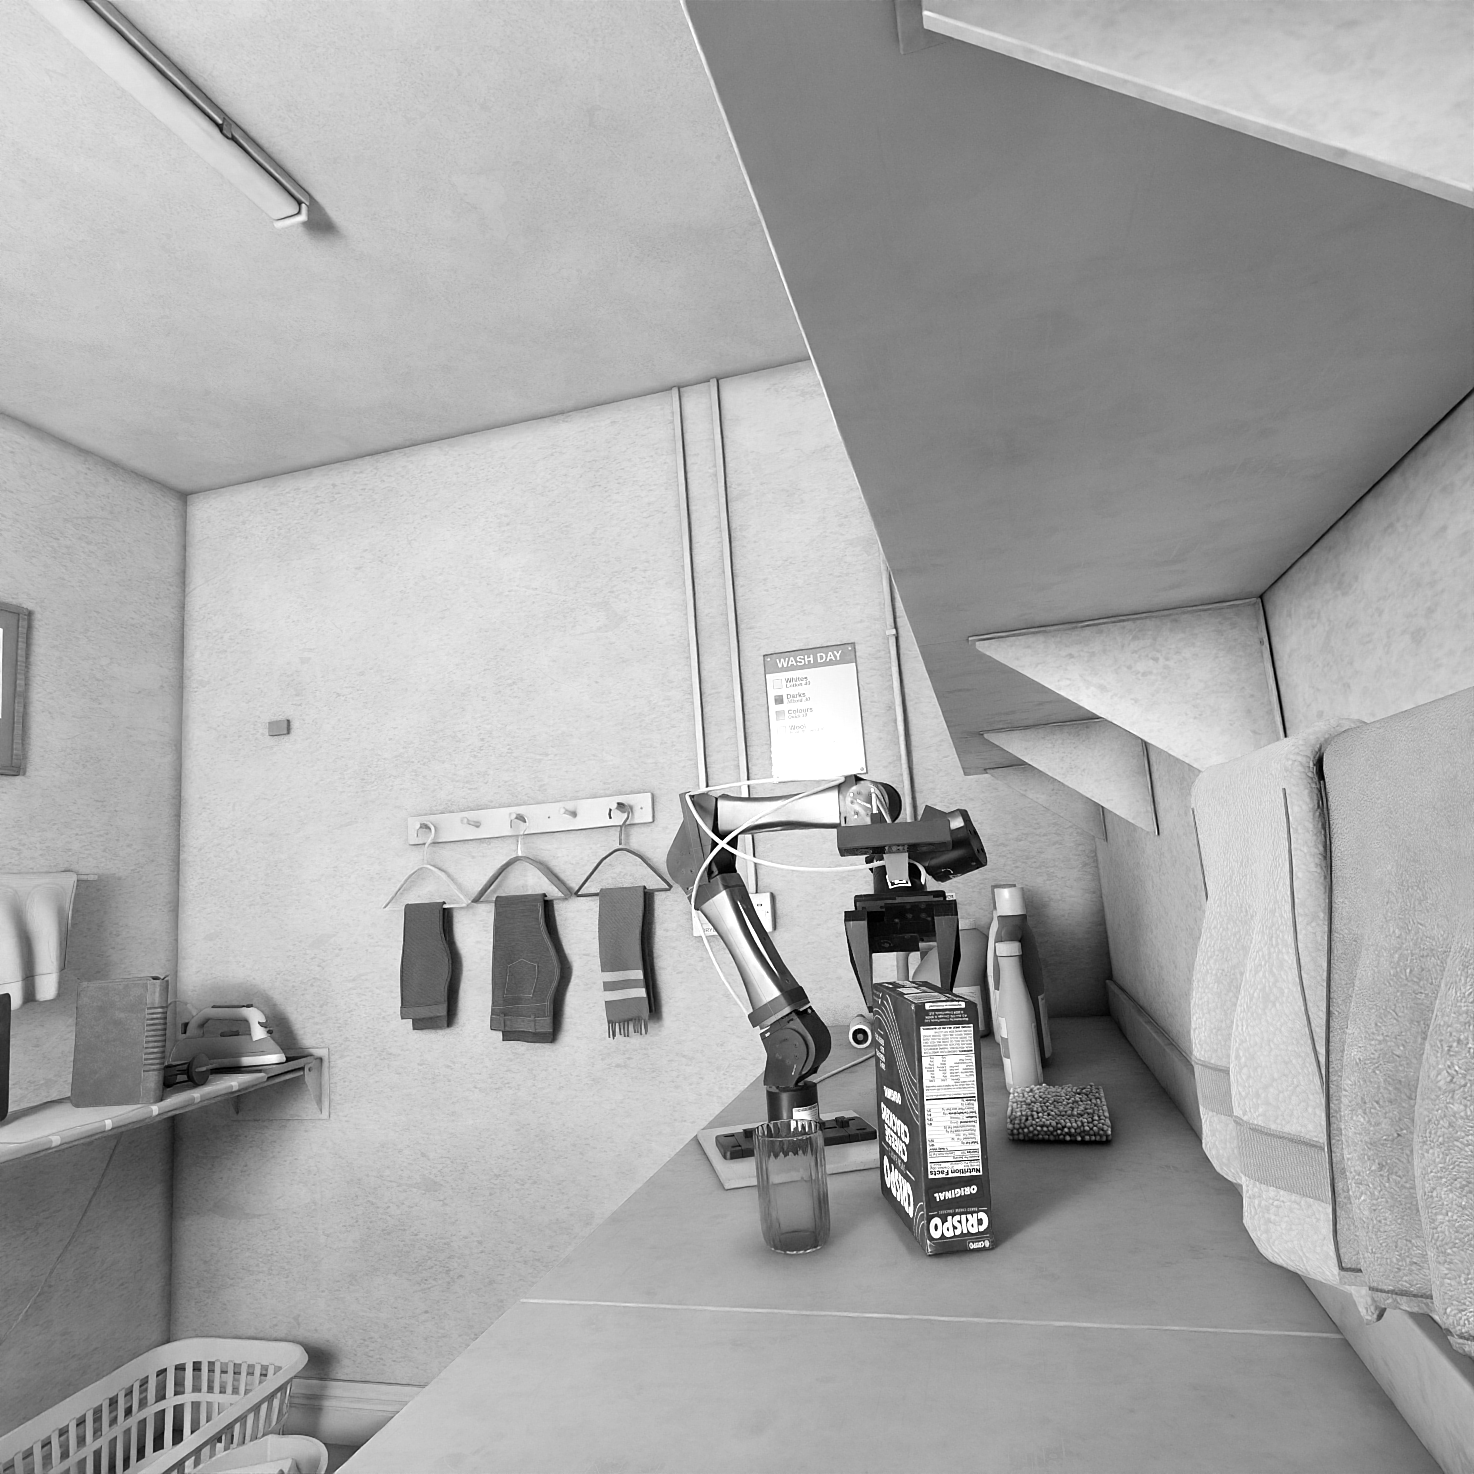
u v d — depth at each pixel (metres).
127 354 1.997
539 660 2.310
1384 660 0.472
